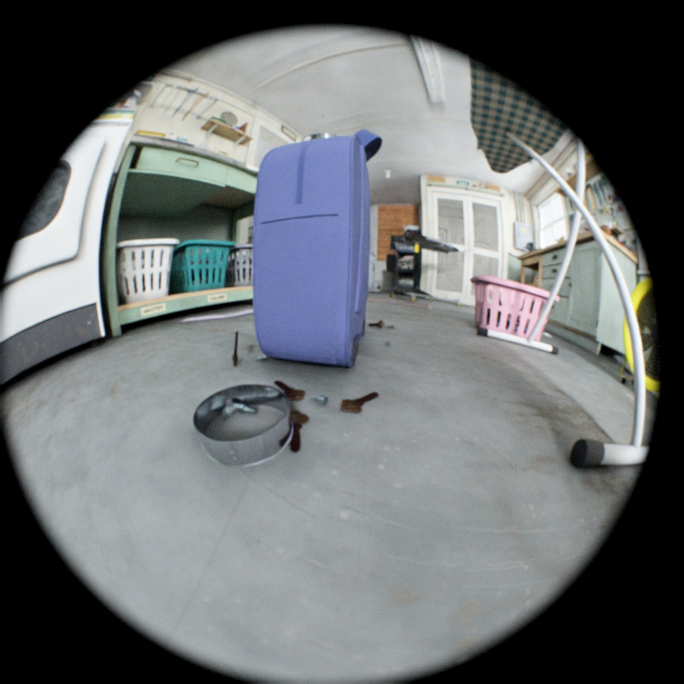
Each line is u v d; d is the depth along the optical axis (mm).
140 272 572
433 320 802
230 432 156
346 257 203
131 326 690
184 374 254
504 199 1793
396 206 3941
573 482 57
